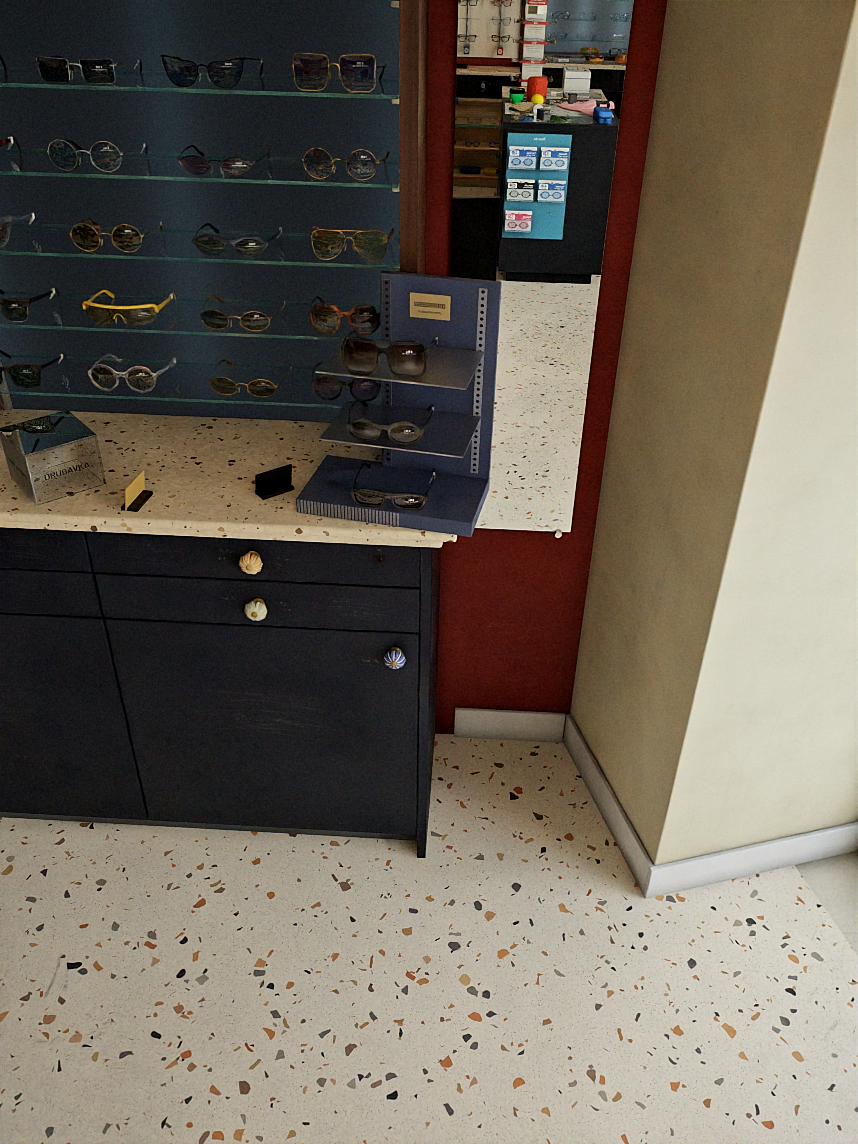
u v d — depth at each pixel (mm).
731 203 1485
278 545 1750
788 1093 1801
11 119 1712
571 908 2126
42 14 1615
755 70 1383
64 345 1953
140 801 2170
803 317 1407
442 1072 1820
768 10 1336
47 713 2027
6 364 1984
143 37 1626
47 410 2040
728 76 1449
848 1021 1922
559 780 2440
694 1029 1901
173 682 1957
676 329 1701
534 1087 1801
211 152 1726
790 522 1632
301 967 1994
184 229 1806
